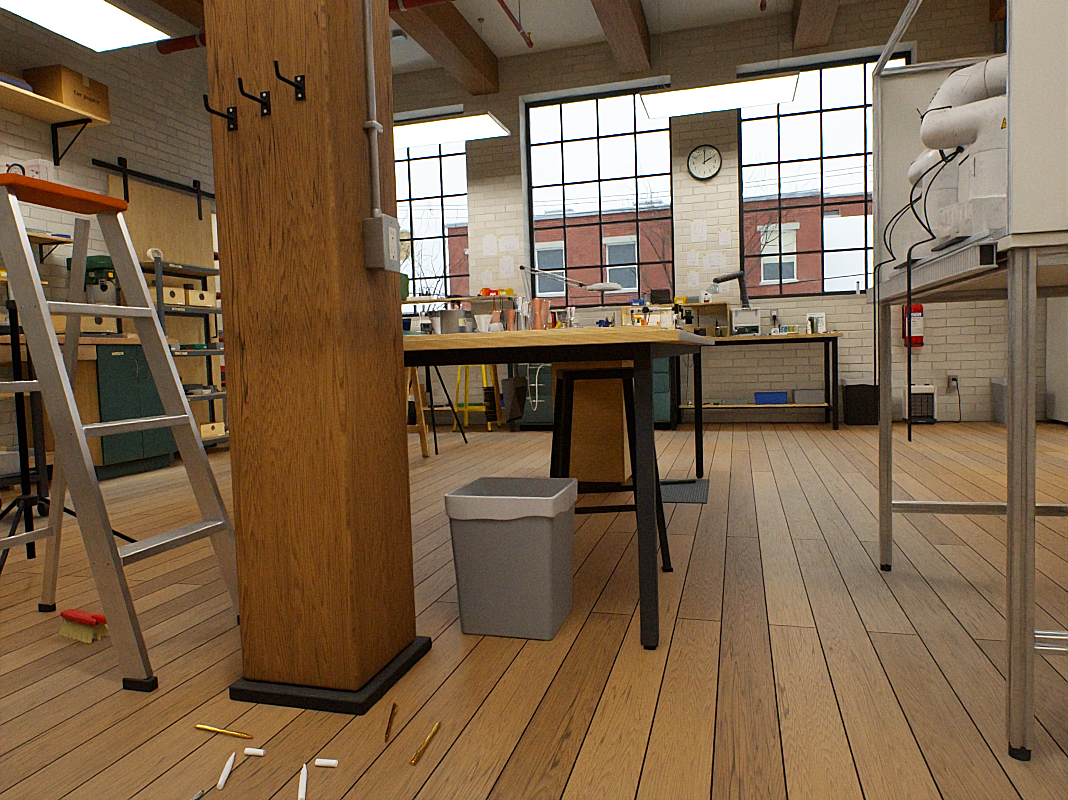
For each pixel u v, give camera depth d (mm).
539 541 1699
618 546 2543
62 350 4124
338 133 1385
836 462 4197
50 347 1569
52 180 1696
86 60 5096
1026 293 1133
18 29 4614
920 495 3220
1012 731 1174
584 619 1858
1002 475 3628
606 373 2233
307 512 1424
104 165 5173
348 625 1415
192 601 2102
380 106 1552
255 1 1382
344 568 1409
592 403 3515
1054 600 1881
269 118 1390
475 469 4383
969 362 6093
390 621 1557
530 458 4770
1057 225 1097
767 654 1610
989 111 1392
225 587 2224
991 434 5204
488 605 1756
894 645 1635
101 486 4214
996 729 1269
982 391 6080
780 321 6493
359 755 1253
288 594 1449
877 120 2117
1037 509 2057
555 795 1121
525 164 7213
